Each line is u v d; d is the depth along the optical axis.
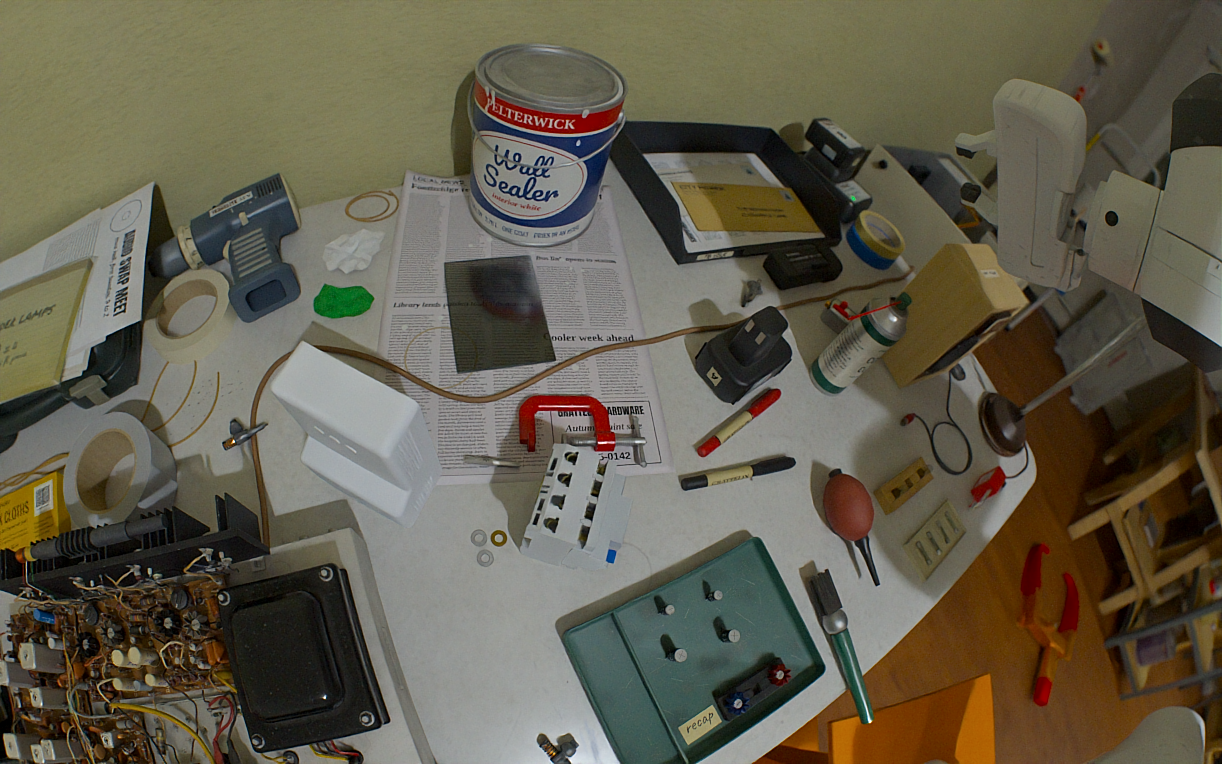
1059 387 0.492
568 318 0.537
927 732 0.472
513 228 0.556
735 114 0.765
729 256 0.640
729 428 0.494
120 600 0.227
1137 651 1.107
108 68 0.272
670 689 0.363
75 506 0.264
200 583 0.270
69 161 0.311
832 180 0.757
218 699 0.226
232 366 0.420
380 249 0.533
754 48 0.647
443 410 0.452
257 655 0.225
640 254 0.614
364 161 0.561
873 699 1.054
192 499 0.348
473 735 0.316
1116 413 2.014
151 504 0.306
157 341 0.385
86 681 0.200
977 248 0.512
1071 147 0.219
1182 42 0.898
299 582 0.273
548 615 0.379
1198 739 0.130
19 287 0.285
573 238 0.598
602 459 0.461
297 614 0.245
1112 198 0.216
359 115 0.503
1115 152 1.626
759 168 0.787
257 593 0.260
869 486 0.510
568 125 0.443
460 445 0.438
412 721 0.287
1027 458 0.601
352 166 0.558
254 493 0.368
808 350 0.595
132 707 0.197
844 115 0.865
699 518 0.451
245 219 0.447
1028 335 2.181
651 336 0.549
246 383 0.416
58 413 0.333
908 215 0.839
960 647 1.169
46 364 0.266
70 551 0.199
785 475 0.494
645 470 0.465
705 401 0.520
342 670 0.252
